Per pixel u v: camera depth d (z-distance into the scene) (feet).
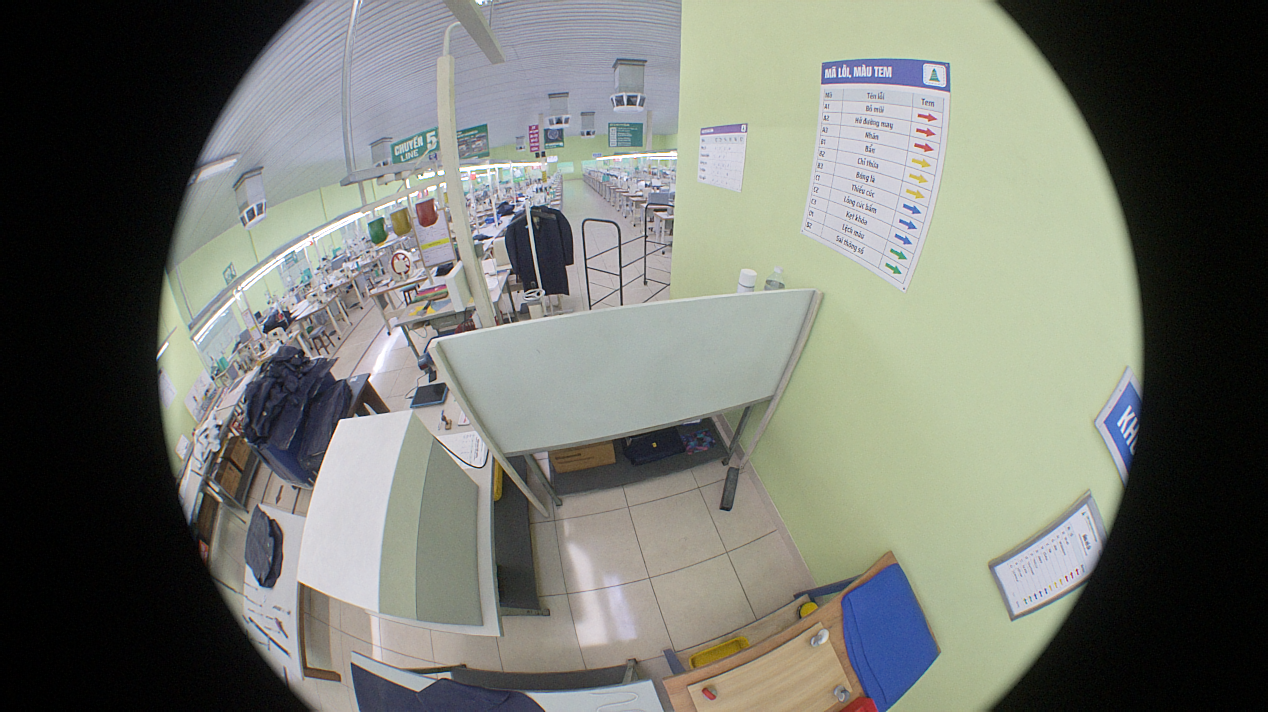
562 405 3.267
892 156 1.682
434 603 1.232
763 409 5.209
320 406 4.133
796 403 4.218
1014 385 0.938
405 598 0.963
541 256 8.727
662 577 4.251
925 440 1.951
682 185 6.825
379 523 1.151
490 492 3.038
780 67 2.419
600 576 4.218
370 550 0.961
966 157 0.905
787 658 1.382
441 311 7.019
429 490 1.946
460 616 1.440
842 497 3.205
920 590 1.482
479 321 4.116
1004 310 1.005
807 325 3.548
